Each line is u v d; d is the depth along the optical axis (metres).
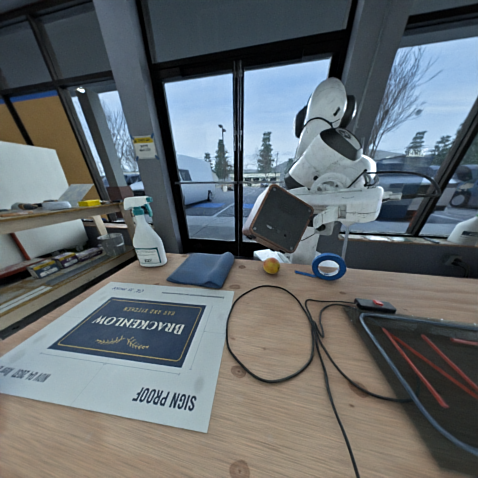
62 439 0.188
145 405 0.216
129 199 0.477
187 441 0.186
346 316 0.355
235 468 0.168
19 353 0.285
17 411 0.212
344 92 0.417
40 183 1.665
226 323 0.337
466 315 0.354
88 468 0.169
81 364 0.266
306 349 0.286
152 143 1.609
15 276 1.771
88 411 0.211
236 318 0.353
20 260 1.636
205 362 0.267
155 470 0.167
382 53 1.052
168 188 1.861
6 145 1.405
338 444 0.183
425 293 0.425
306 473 0.165
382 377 0.244
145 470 0.167
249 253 2.168
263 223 0.215
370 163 0.333
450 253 1.518
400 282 0.472
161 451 0.179
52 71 1.621
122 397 0.224
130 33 1.261
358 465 0.169
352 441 0.185
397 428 0.194
